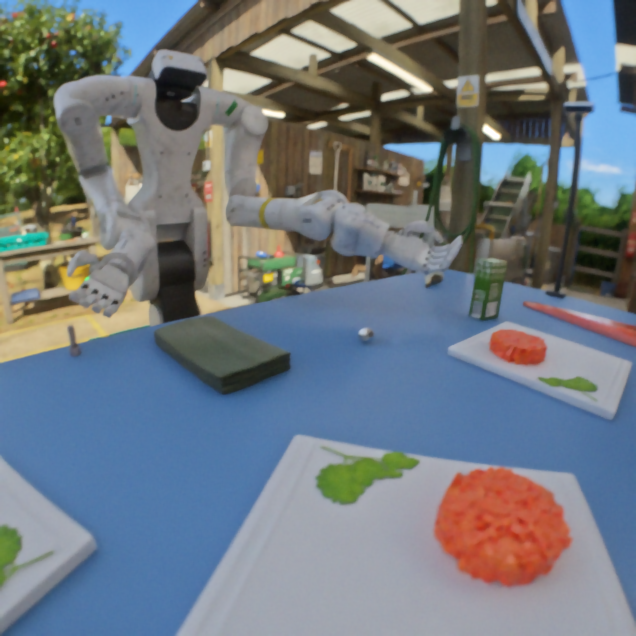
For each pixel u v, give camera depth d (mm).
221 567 188
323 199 751
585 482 264
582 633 133
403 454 296
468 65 1498
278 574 187
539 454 308
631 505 229
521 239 3521
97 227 8890
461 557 187
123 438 315
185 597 176
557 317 760
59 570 167
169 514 237
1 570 150
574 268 5731
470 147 1631
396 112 5183
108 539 206
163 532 220
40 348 2400
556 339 587
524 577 168
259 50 3839
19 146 2512
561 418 366
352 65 4392
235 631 150
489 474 237
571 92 3892
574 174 867
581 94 4296
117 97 635
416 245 728
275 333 603
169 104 749
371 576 187
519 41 3181
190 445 316
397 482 266
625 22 2292
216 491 265
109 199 757
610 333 643
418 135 7266
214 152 3297
